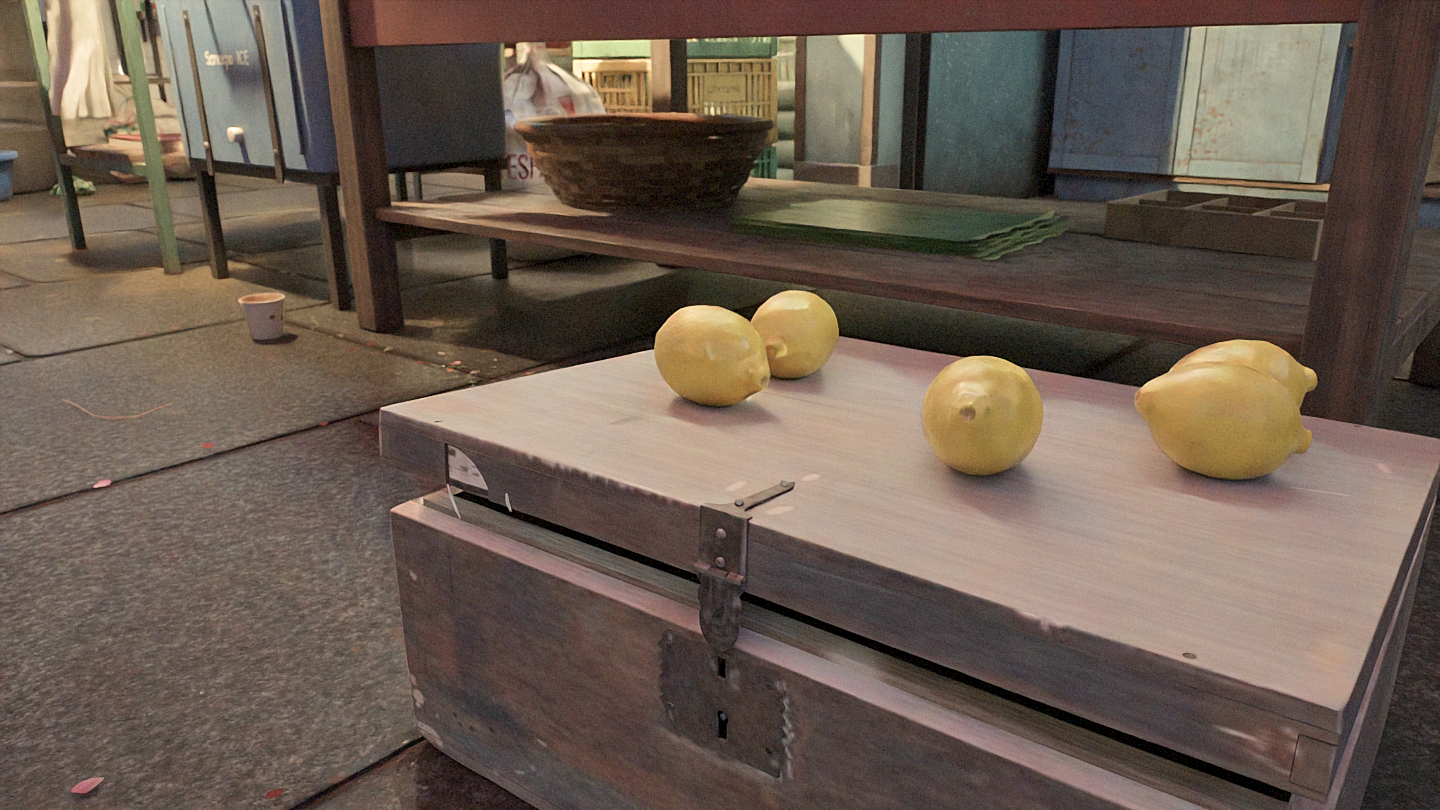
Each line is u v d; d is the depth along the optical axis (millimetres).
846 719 454
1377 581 427
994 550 443
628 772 558
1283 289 1046
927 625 416
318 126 1756
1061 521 480
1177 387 537
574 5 1271
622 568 548
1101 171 3167
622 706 546
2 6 3481
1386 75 756
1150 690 365
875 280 1106
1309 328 829
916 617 418
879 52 2522
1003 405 500
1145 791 390
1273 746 344
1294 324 909
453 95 1931
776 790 492
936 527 466
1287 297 1011
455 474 588
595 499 518
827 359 730
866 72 2534
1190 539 465
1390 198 773
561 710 580
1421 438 639
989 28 950
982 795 420
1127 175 3121
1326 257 809
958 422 497
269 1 1731
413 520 621
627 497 504
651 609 517
